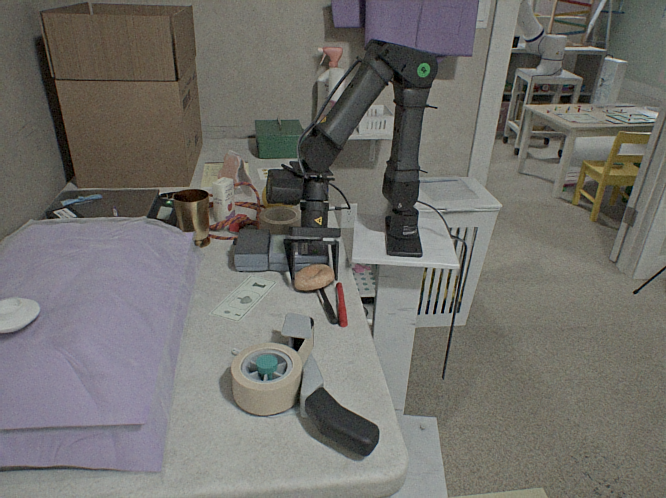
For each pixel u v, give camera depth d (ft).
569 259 8.994
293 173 3.393
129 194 4.442
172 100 4.533
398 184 3.552
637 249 8.319
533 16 13.153
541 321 7.336
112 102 4.478
